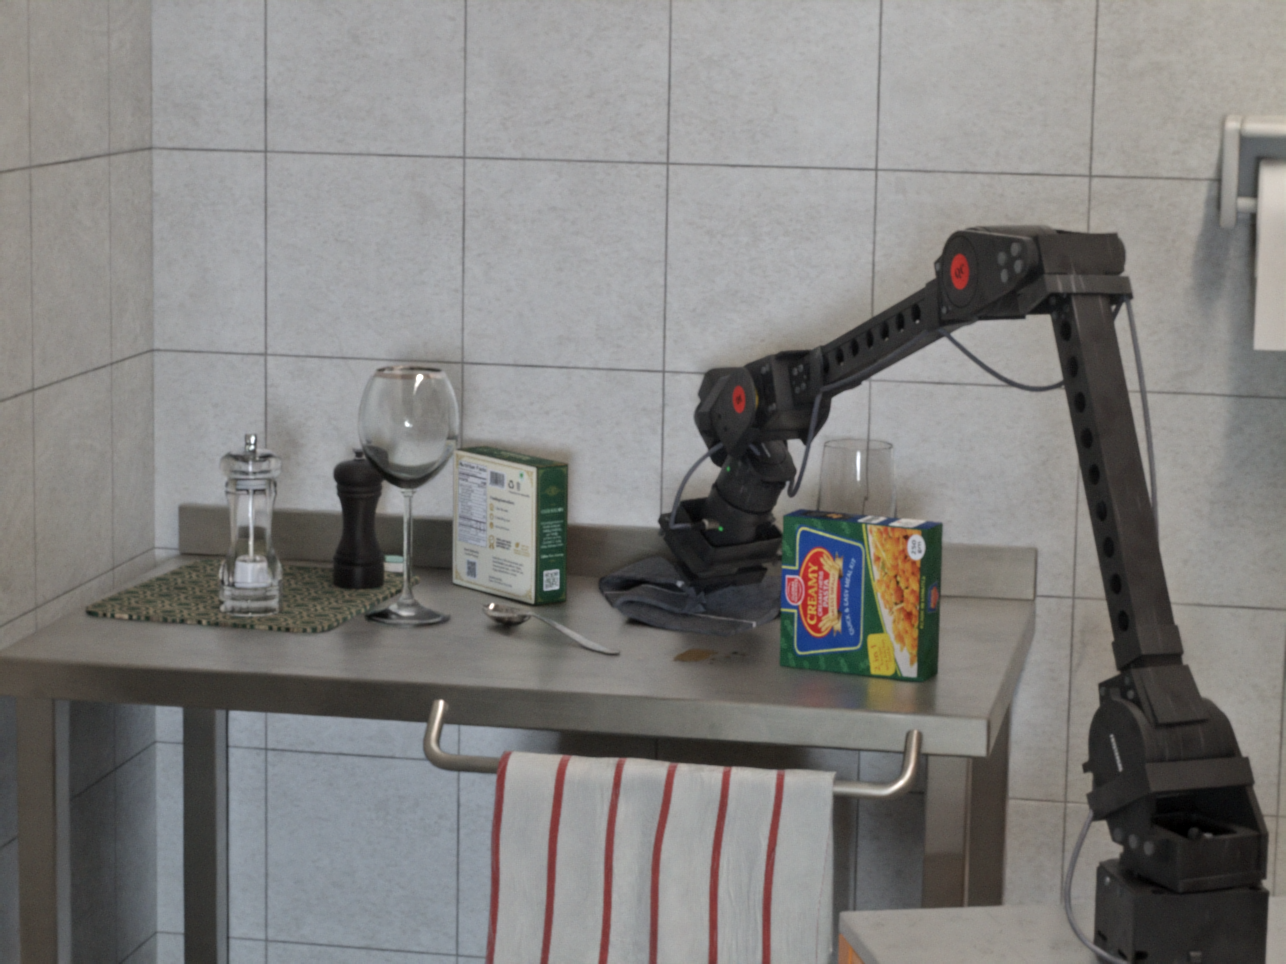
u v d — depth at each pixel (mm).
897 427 3034
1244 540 2987
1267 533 2982
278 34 3093
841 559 2684
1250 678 3005
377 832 3199
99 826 3084
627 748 3135
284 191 3116
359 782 3194
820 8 2988
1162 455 2989
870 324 2596
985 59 2965
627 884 2578
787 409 2725
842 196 3011
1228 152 2811
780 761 3107
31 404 2861
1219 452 2979
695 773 2552
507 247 3081
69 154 2922
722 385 2828
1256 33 2914
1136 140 2950
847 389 2690
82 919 3050
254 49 3100
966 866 2601
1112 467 2290
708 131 3026
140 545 3159
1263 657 3000
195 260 3144
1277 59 2914
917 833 3091
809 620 2704
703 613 2914
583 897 2580
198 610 2889
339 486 2991
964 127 2979
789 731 2583
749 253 3036
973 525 3034
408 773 3183
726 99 3018
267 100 3105
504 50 3052
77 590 2995
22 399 2839
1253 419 2968
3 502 2808
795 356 2737
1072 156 2963
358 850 3206
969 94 2973
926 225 2999
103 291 3025
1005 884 3053
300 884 3223
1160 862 2216
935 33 2971
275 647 2760
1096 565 3017
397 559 3085
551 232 3070
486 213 3080
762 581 2960
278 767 3209
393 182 3093
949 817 2586
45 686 2703
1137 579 2272
